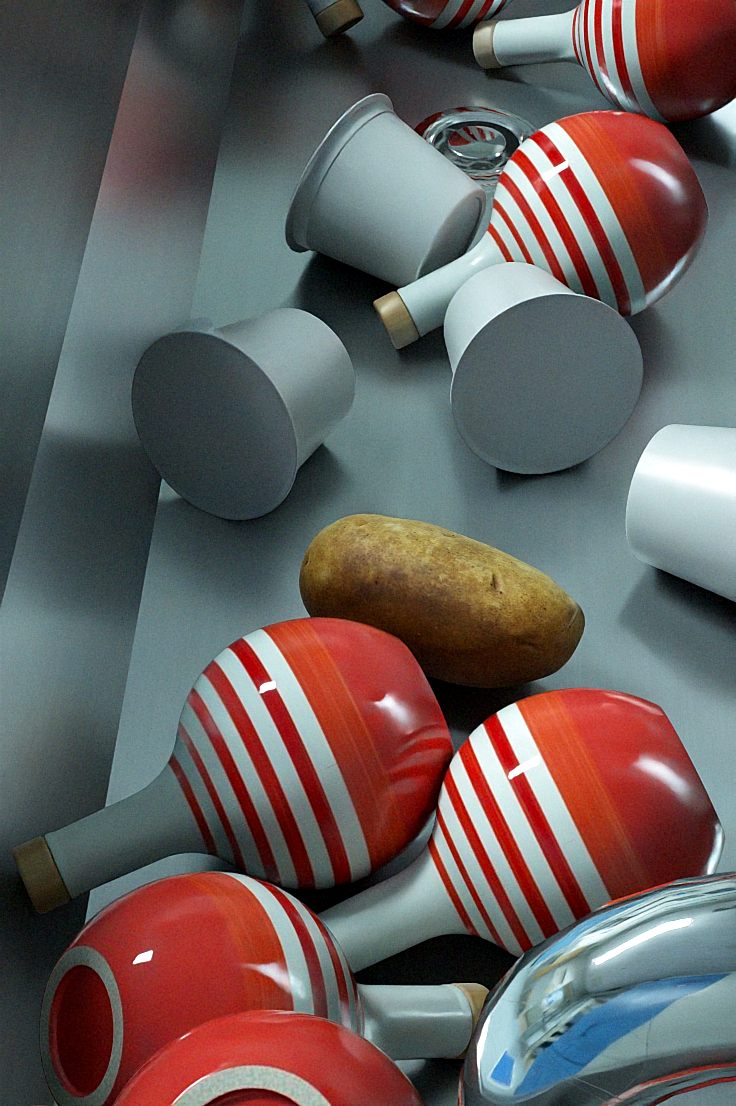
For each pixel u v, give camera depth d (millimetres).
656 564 983
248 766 810
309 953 723
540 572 925
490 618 906
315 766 806
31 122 974
